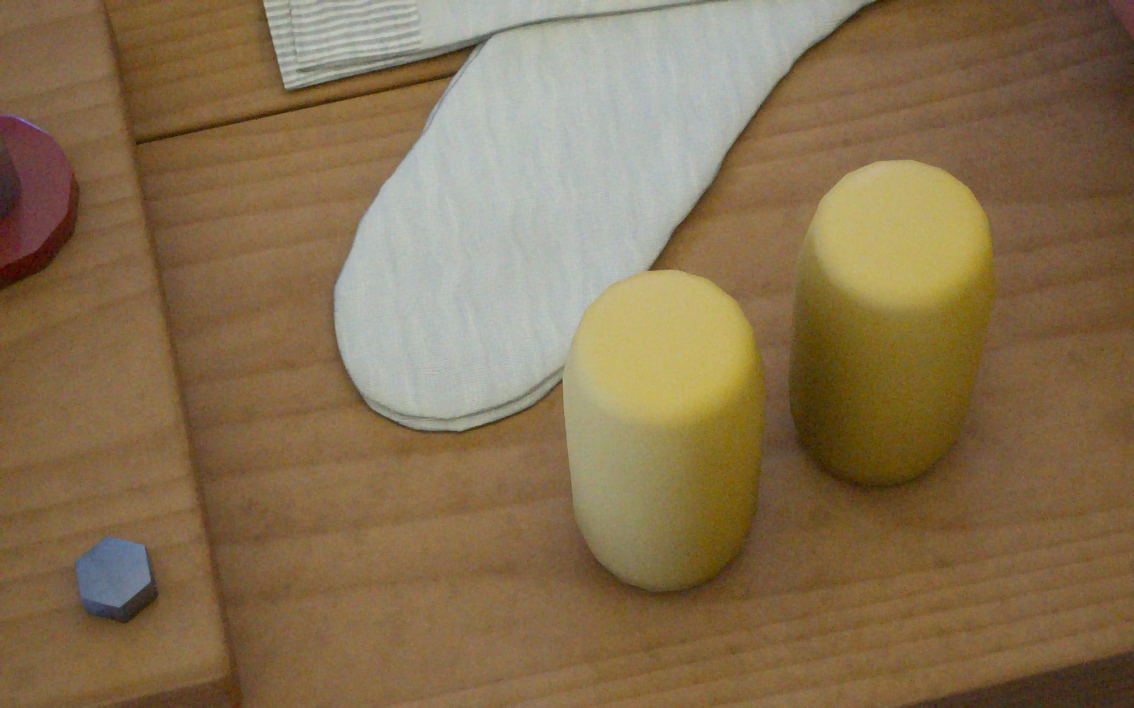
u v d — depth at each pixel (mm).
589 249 578
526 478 557
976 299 495
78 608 522
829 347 505
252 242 586
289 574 548
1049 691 545
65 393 545
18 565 527
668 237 580
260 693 536
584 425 489
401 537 552
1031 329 571
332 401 567
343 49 604
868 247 491
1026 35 607
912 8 611
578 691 534
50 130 575
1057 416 561
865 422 523
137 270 558
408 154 592
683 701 533
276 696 536
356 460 560
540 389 565
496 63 600
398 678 537
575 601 544
